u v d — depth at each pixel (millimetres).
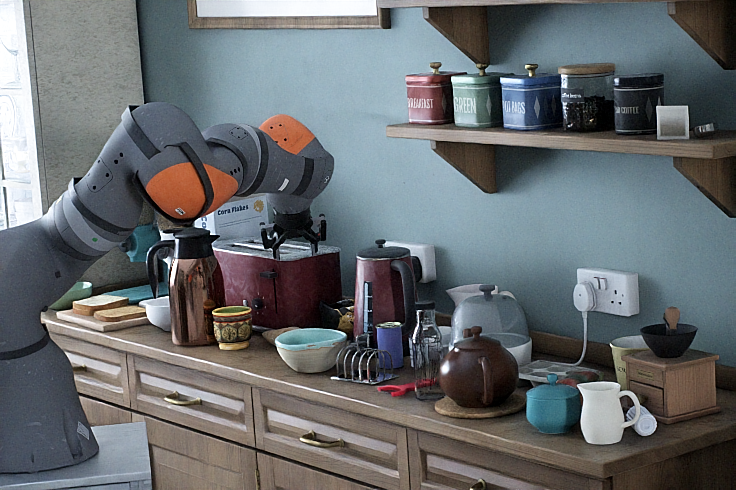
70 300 4790
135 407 4458
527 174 3983
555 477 3260
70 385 3521
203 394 4203
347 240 4550
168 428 4344
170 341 4361
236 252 4382
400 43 4267
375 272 4025
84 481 3395
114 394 4534
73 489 3396
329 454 3822
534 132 3685
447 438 3480
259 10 4687
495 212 4086
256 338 4330
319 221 3815
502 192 4058
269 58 4704
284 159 3515
